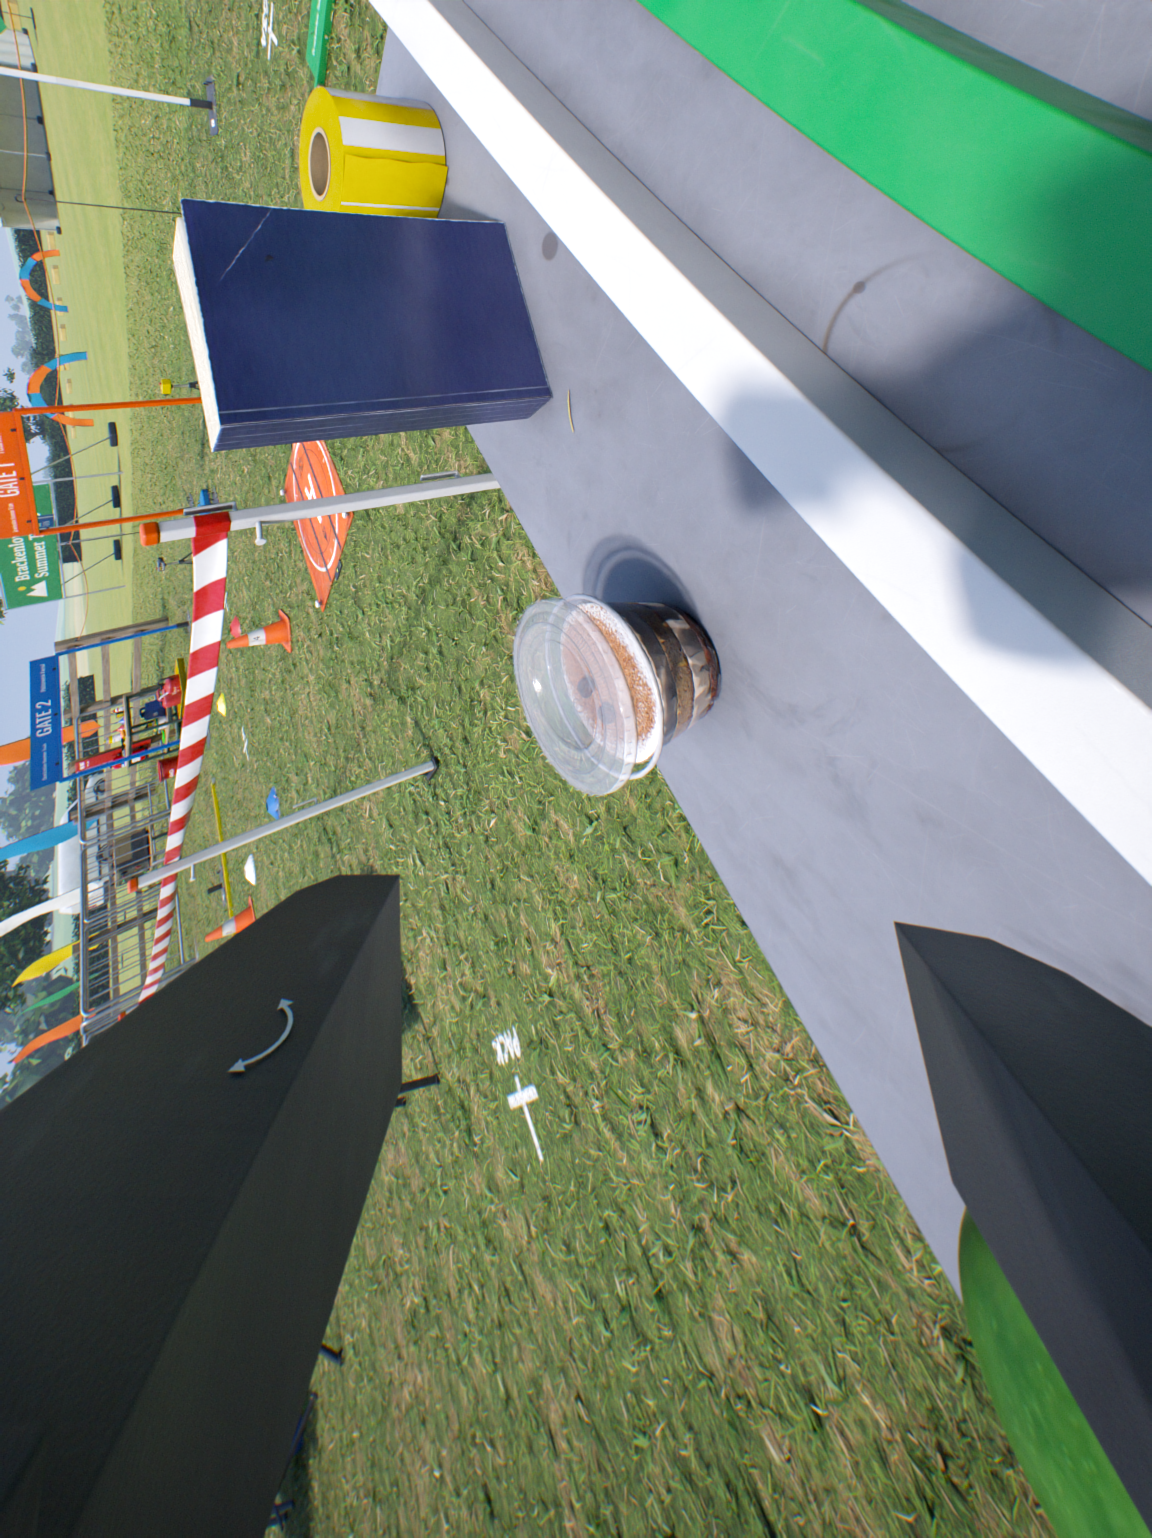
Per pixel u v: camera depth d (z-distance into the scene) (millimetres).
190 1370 62
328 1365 4047
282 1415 77
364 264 369
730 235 284
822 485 227
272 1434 75
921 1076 263
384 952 109
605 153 334
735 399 252
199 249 331
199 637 1268
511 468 439
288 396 328
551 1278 2054
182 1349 61
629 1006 1615
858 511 219
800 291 261
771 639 286
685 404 311
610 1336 1844
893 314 235
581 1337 1955
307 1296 82
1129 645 186
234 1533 69
